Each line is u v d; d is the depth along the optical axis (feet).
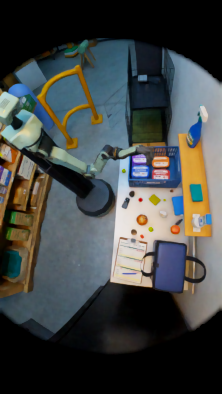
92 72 10.806
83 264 6.479
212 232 2.344
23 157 6.334
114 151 2.550
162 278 2.562
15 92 6.626
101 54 11.647
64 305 6.076
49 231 7.336
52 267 6.736
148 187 3.936
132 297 3.916
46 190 7.767
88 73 10.877
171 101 5.783
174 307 3.295
